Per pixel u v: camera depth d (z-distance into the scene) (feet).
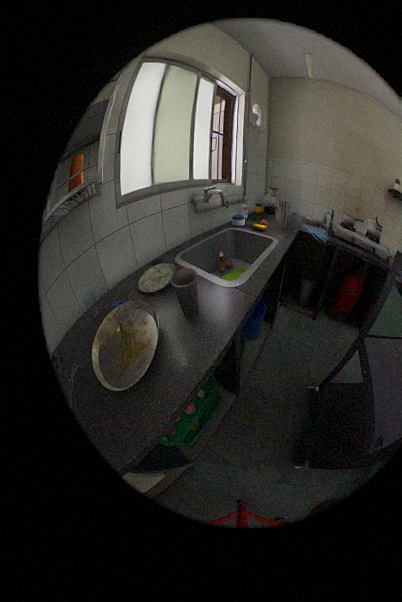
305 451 1.473
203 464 1.244
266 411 2.435
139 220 1.590
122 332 0.876
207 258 2.799
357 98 1.412
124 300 1.205
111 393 0.411
